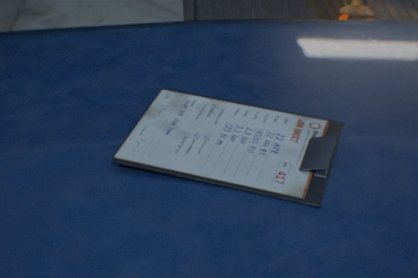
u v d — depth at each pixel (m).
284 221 0.983
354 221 0.987
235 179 1.048
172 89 1.271
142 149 1.104
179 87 1.276
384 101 1.240
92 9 4.830
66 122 1.199
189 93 1.243
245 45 1.413
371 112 1.209
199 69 1.329
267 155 1.098
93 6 4.869
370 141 1.139
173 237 0.963
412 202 1.021
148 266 0.924
